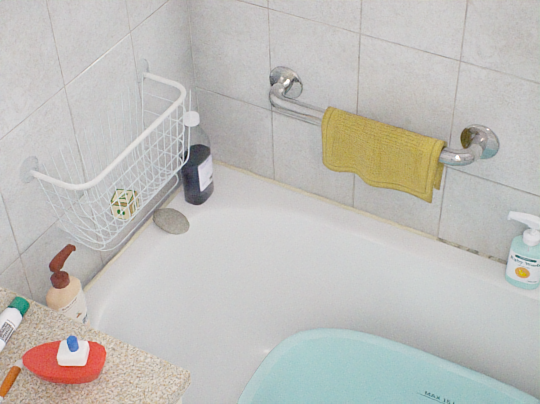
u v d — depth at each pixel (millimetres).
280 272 2206
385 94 1854
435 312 2063
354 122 1827
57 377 1379
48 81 1645
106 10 1727
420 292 2050
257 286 2247
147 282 2023
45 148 1698
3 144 1593
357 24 1784
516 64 1666
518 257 1865
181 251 2105
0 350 1443
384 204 2043
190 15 1983
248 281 2241
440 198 1952
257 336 2308
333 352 2120
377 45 1791
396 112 1869
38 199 1728
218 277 2219
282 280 2219
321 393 2182
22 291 1776
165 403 1382
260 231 2144
